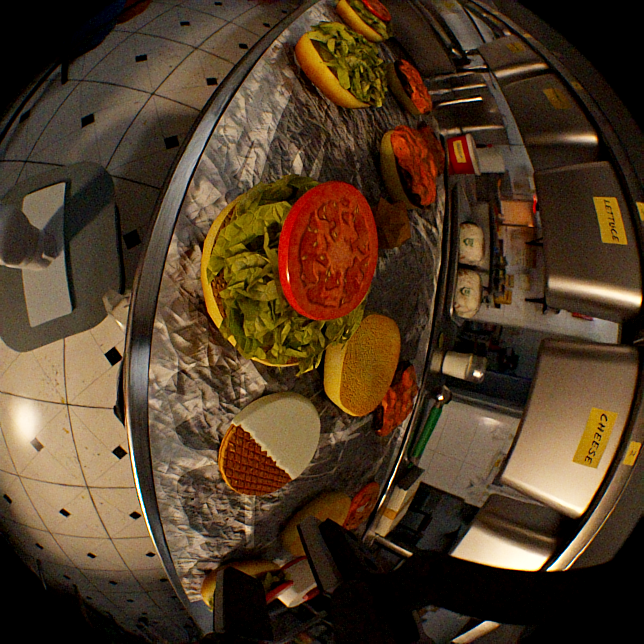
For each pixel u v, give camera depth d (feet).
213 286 0.332
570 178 0.473
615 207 0.277
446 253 1.352
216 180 0.389
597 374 0.408
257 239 0.349
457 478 6.109
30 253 0.615
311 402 0.652
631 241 0.234
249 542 0.575
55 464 1.397
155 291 0.363
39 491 0.967
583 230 0.473
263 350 0.411
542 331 5.142
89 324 1.377
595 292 0.453
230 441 0.475
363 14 0.374
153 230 0.339
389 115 0.796
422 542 8.526
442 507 11.662
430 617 3.709
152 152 2.059
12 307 0.737
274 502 0.645
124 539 1.981
